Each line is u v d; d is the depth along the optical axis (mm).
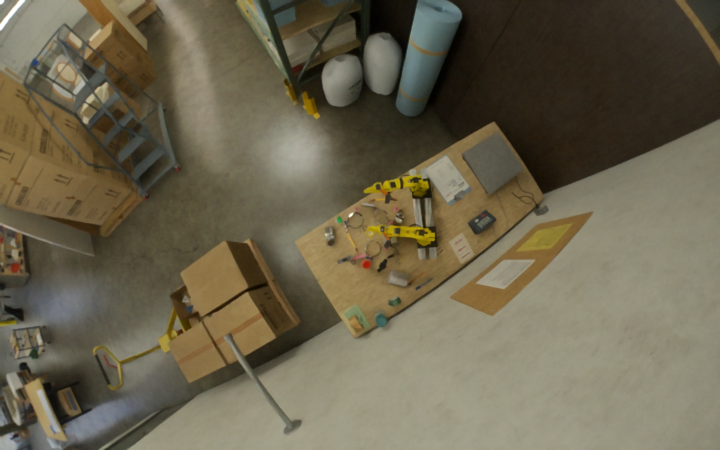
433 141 2648
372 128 2662
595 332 367
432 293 1509
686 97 409
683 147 477
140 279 2362
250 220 2495
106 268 2363
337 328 2140
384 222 1578
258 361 2268
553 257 814
